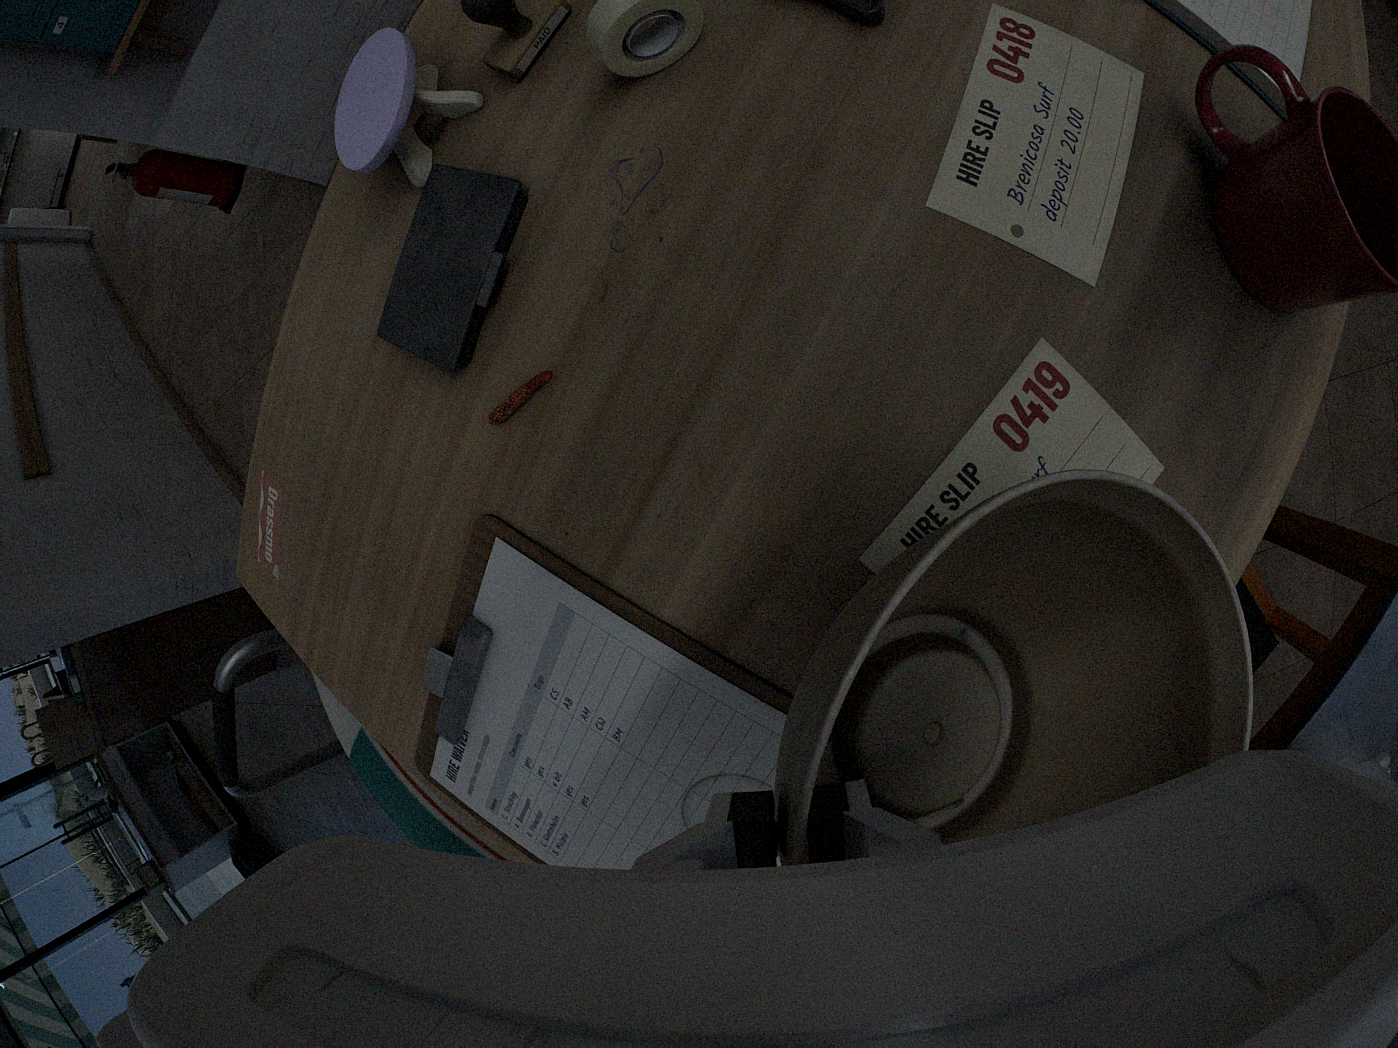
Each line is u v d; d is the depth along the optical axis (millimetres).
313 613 396
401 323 300
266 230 1642
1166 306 189
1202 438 191
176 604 1334
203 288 1851
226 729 510
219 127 957
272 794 2282
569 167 270
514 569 313
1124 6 157
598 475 291
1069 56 178
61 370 1529
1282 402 170
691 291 261
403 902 72
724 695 283
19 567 850
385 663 372
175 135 851
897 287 231
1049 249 204
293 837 2308
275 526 398
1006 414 224
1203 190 168
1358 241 80
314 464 368
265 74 972
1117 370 203
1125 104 174
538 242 282
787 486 261
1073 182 194
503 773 345
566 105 265
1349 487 708
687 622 288
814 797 118
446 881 80
